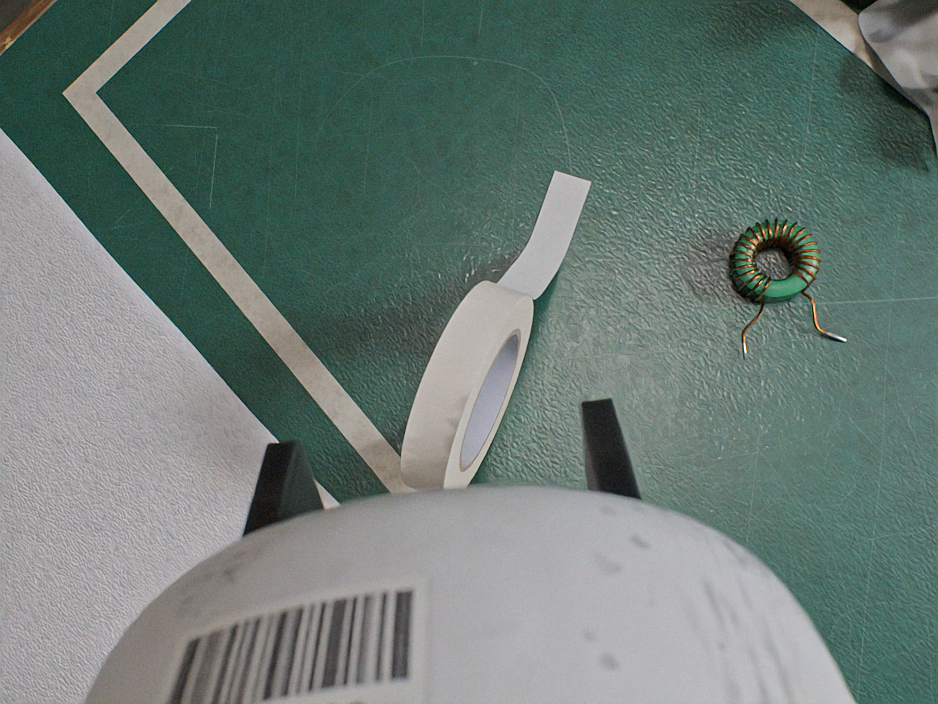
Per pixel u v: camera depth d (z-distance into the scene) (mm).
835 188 294
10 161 364
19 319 352
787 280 279
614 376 300
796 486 283
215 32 354
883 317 285
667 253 303
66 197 357
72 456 337
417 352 316
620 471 89
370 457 314
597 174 312
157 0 362
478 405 294
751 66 306
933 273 284
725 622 61
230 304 335
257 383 328
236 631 61
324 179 334
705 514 287
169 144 351
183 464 325
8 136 368
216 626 63
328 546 67
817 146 297
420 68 333
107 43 364
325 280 328
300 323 328
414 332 318
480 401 294
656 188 307
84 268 349
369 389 318
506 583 60
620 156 311
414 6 337
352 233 329
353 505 72
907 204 289
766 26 307
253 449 321
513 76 324
